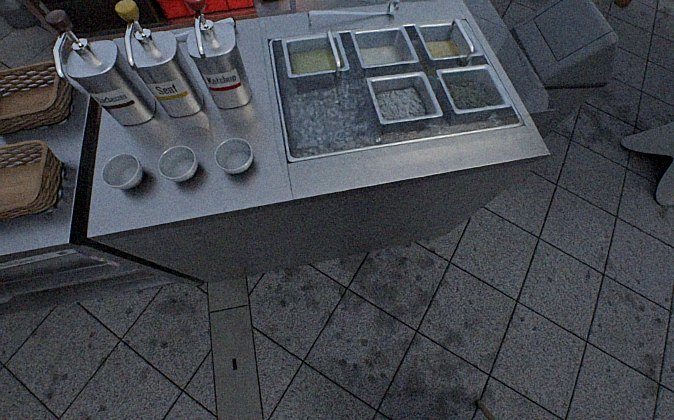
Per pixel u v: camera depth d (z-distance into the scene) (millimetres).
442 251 1575
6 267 967
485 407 1207
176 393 1280
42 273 977
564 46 1145
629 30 2351
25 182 702
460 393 1323
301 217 827
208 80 698
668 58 2242
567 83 1225
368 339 1400
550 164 1807
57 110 750
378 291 1486
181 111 764
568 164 1813
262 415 1272
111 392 1270
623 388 1344
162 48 630
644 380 1359
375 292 1484
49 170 679
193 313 1413
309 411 1278
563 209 1692
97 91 647
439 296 1486
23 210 644
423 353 1384
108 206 681
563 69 1147
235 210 690
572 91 1280
